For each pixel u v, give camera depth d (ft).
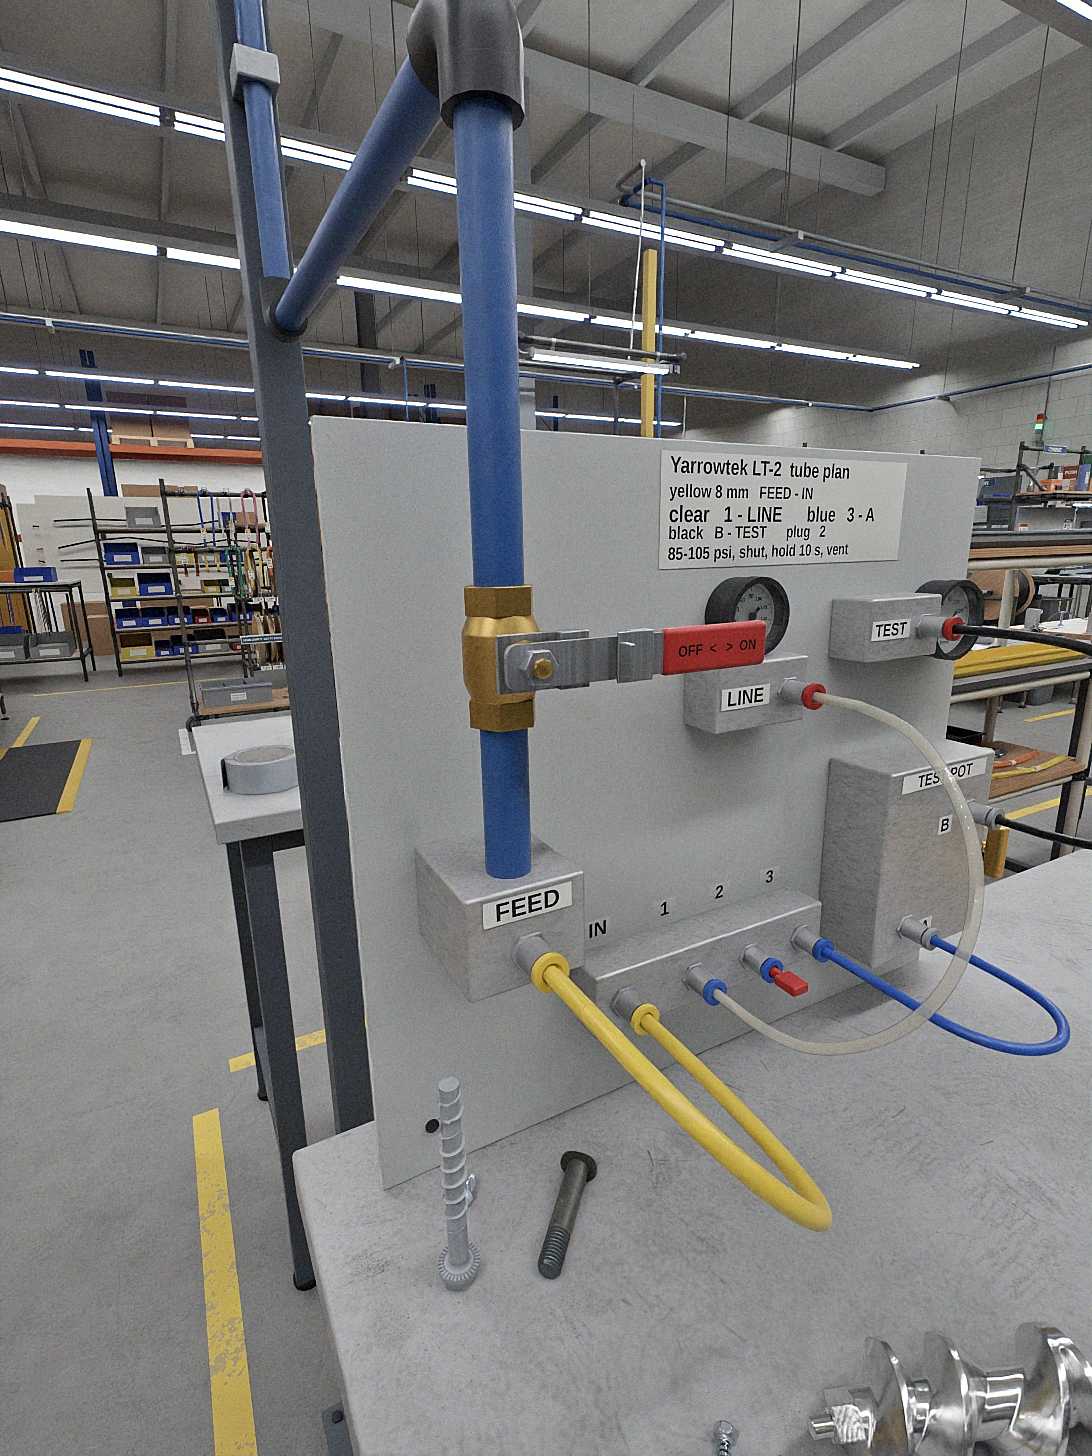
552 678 0.922
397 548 1.079
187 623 23.868
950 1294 1.126
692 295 42.647
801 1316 1.096
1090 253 25.305
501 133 0.840
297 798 3.371
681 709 1.409
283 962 3.500
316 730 2.412
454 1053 1.324
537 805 1.296
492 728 0.998
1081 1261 1.175
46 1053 5.847
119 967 7.020
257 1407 3.432
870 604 1.463
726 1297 1.124
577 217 15.868
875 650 1.497
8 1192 4.599
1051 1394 0.889
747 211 36.336
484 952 1.033
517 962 1.055
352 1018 2.704
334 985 2.640
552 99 24.486
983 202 28.103
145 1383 3.542
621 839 1.406
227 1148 4.887
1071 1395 0.889
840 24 23.433
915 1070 1.592
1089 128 24.914
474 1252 1.165
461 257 0.879
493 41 0.803
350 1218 1.264
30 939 7.560
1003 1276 1.152
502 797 1.035
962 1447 0.848
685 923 1.510
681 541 1.322
